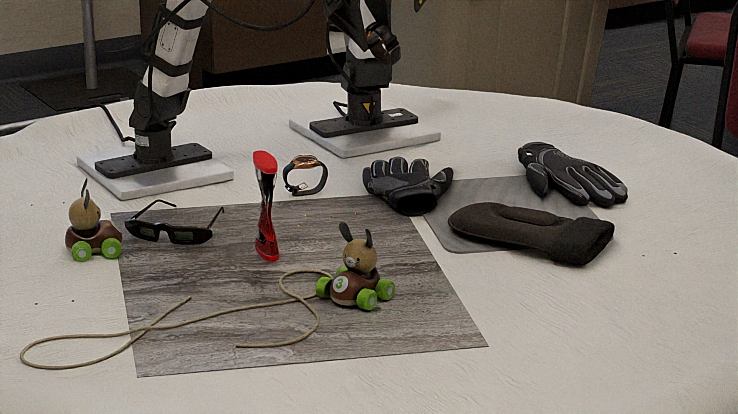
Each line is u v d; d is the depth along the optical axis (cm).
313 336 227.1
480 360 221.0
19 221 266.9
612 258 253.6
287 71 590.1
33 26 590.2
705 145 297.6
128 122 313.7
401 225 265.4
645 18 672.8
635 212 271.7
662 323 232.0
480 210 262.2
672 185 283.6
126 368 218.3
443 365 219.5
